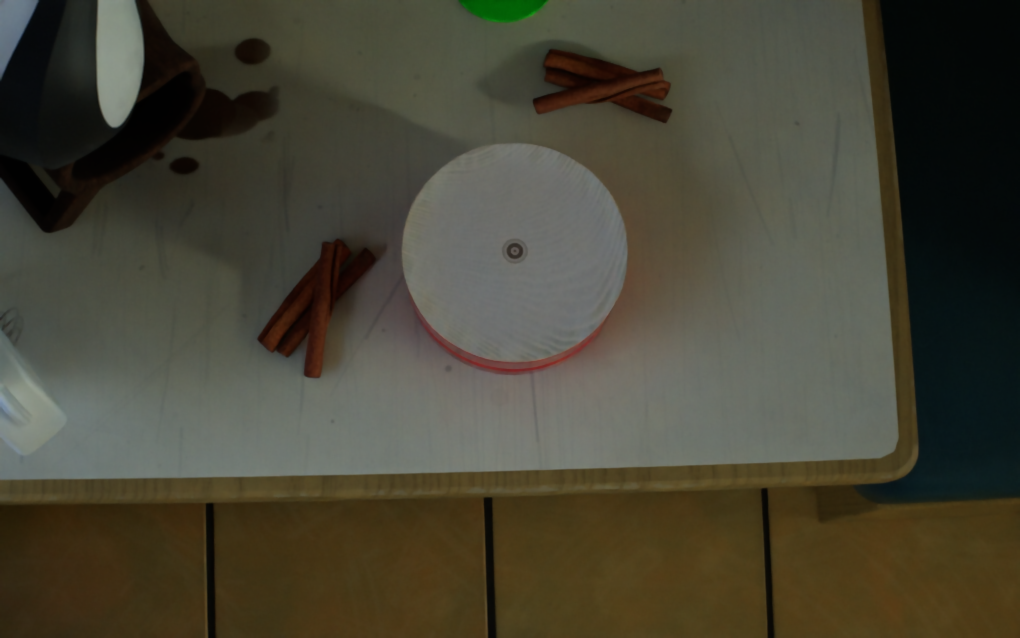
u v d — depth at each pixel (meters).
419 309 0.842
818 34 0.943
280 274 0.906
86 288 0.901
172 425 0.888
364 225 0.913
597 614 1.614
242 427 0.889
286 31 0.933
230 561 1.613
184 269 0.905
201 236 0.909
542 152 0.860
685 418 0.897
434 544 1.622
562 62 0.926
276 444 0.888
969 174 1.233
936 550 1.636
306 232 0.911
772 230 0.919
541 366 0.875
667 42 0.939
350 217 0.913
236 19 0.934
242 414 0.890
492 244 0.852
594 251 0.853
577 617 1.613
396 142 0.922
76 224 0.908
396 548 1.621
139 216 0.910
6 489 0.879
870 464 0.896
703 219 0.919
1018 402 1.200
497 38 0.936
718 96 0.934
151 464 0.883
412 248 0.849
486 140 0.924
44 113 0.630
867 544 1.635
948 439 1.193
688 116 0.931
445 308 0.844
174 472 0.883
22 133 0.639
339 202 0.915
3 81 0.625
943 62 1.250
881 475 0.896
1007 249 1.222
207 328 0.899
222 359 0.896
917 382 1.200
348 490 0.885
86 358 0.893
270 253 0.908
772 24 0.943
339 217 0.913
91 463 0.882
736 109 0.932
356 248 0.910
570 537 1.628
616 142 0.926
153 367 0.894
